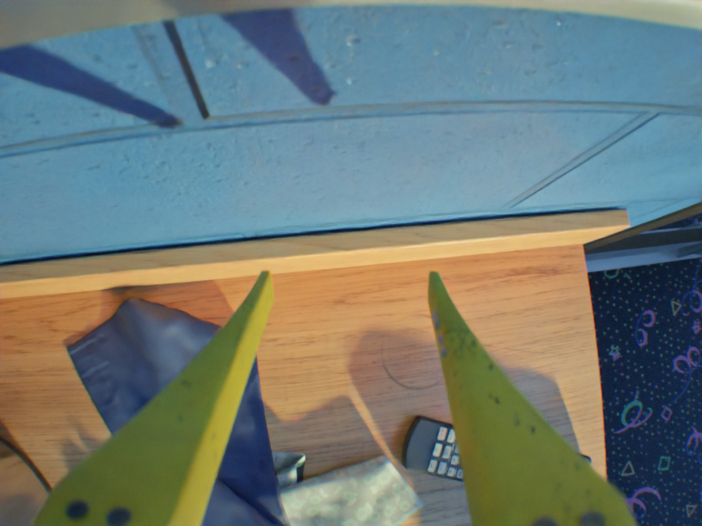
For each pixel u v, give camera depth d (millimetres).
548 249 517
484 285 504
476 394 109
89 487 82
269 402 468
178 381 115
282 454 460
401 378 483
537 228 423
